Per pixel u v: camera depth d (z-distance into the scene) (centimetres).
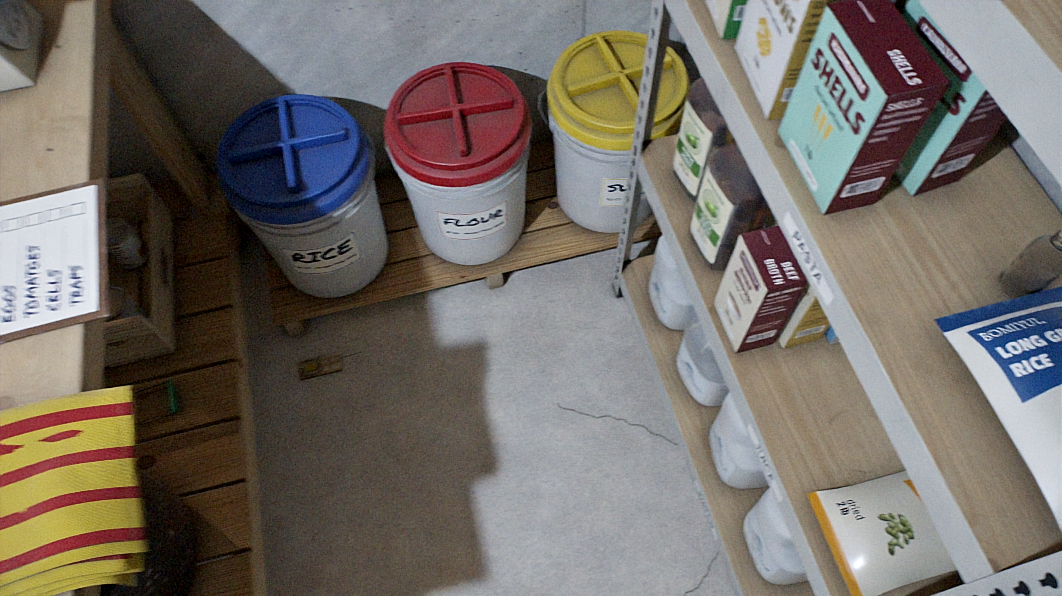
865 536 101.0
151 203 159.7
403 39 161.2
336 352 179.9
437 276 180.0
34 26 109.8
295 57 158.0
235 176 148.1
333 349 180.3
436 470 165.3
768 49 88.3
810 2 77.0
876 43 72.1
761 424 113.7
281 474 165.5
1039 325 72.6
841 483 109.1
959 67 73.6
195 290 160.6
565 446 167.4
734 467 142.4
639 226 186.0
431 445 168.1
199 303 159.0
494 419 170.8
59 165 98.4
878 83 69.8
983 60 53.4
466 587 153.3
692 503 160.7
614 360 177.4
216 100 162.1
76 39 110.1
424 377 176.2
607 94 156.8
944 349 76.5
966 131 77.2
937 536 100.3
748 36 93.4
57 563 72.4
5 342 85.7
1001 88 52.4
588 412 171.2
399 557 156.4
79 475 77.1
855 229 83.9
